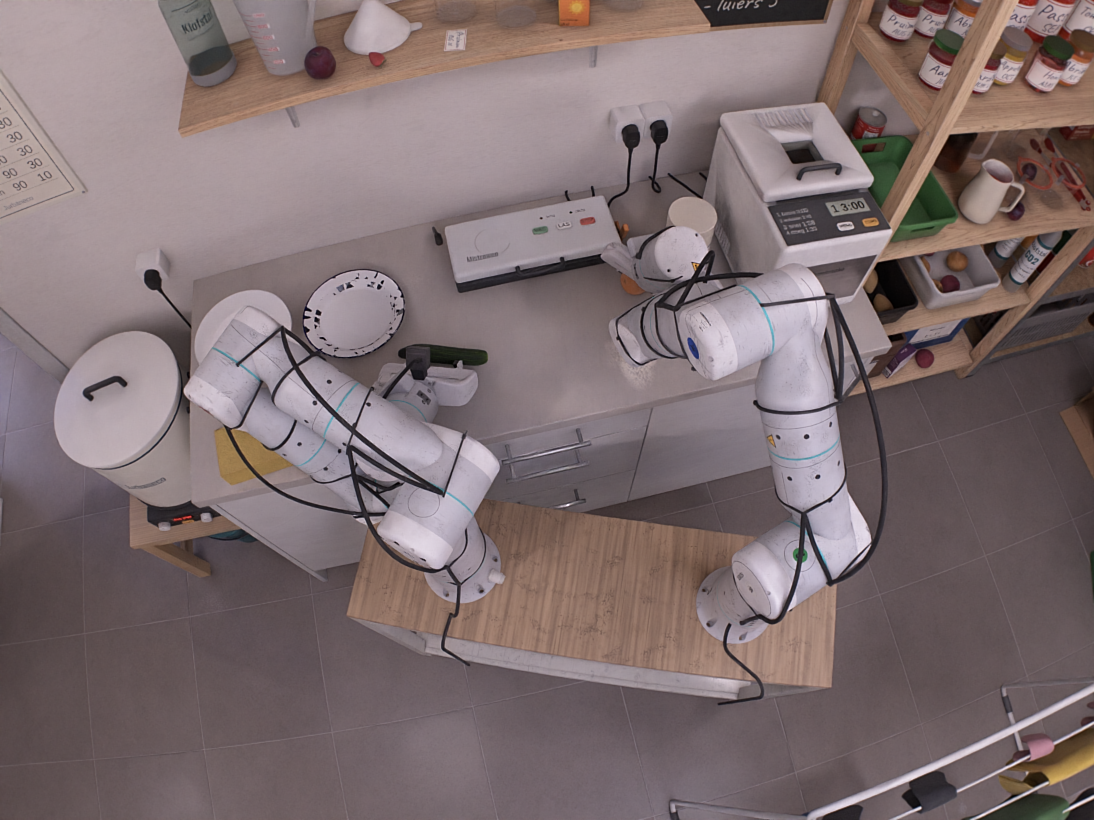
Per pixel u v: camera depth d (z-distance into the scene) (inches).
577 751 77.24
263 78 41.00
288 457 45.62
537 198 66.44
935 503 88.20
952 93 41.97
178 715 79.41
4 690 79.99
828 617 52.56
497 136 58.14
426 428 42.59
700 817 73.16
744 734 77.12
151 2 38.41
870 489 89.57
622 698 79.74
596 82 54.98
